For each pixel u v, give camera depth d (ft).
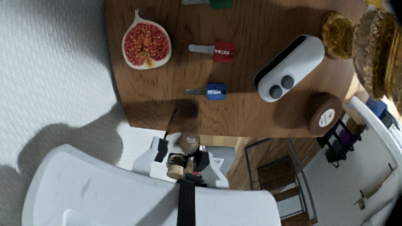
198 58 0.490
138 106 0.657
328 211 2.548
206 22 0.409
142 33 0.371
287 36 0.380
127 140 0.820
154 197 0.225
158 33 0.370
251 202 0.299
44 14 0.172
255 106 0.575
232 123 0.646
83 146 0.438
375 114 1.673
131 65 0.439
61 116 0.329
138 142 0.985
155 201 0.219
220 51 0.456
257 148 4.613
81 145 0.427
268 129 0.642
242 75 0.504
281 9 0.327
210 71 0.514
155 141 0.380
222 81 0.531
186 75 0.536
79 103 0.418
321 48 0.296
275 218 0.269
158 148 0.366
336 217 1.947
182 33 0.441
